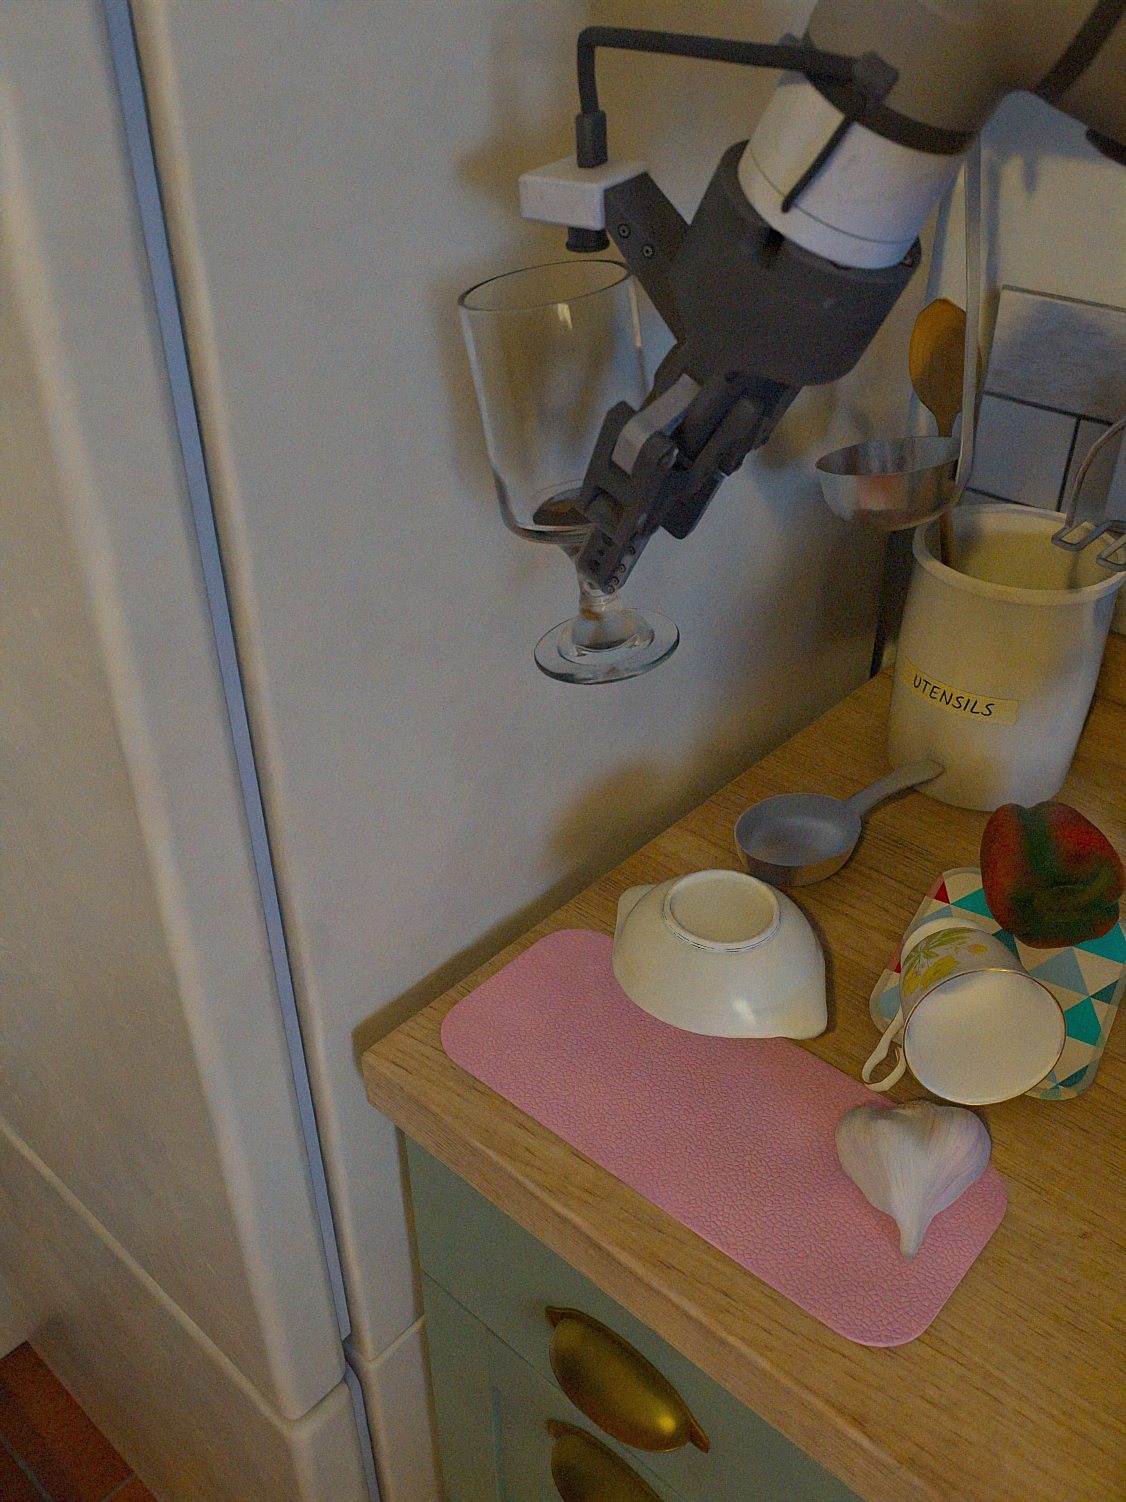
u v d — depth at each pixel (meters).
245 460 0.516
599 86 0.582
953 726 0.836
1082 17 0.345
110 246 0.441
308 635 0.578
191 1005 0.619
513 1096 0.667
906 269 0.428
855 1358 0.552
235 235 0.475
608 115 0.593
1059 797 0.880
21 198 0.415
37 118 0.407
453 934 0.751
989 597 0.777
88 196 0.429
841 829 0.828
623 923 0.710
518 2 0.530
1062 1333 0.561
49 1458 1.414
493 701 0.696
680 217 0.478
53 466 0.468
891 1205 0.584
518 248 0.583
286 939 0.664
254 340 0.498
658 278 0.470
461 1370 0.849
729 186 0.418
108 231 0.438
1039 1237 0.601
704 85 0.633
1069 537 0.855
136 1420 1.207
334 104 0.484
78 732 0.561
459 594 0.642
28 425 0.467
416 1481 0.996
